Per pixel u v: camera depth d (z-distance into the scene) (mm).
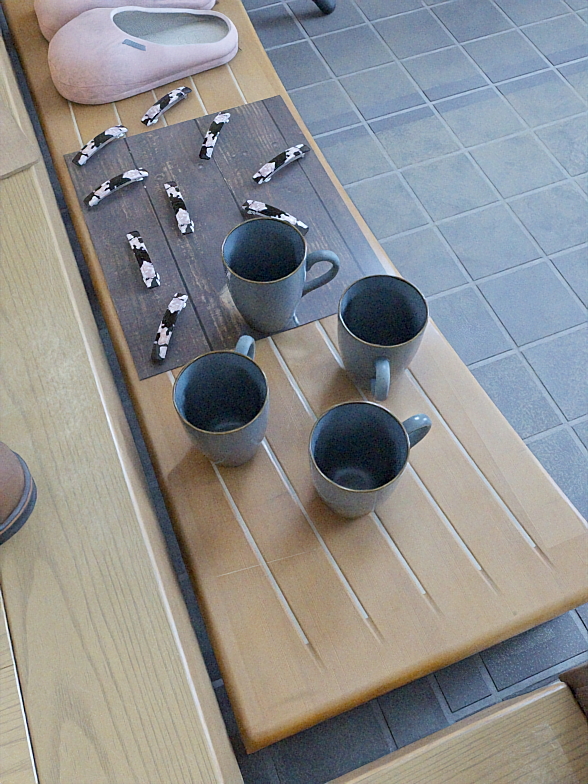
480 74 1135
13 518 470
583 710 430
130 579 471
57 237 645
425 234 969
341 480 643
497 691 683
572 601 596
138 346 725
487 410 684
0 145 674
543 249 953
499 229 972
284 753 658
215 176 844
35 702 435
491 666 693
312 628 586
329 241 791
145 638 452
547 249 953
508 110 1092
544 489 643
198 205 821
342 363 714
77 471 511
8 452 464
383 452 612
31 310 583
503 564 610
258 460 661
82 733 426
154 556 483
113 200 827
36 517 494
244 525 631
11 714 431
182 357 718
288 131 881
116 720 429
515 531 624
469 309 906
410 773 413
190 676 443
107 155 865
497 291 920
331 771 650
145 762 418
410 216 986
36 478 508
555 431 820
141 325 738
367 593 599
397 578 605
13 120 692
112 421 534
